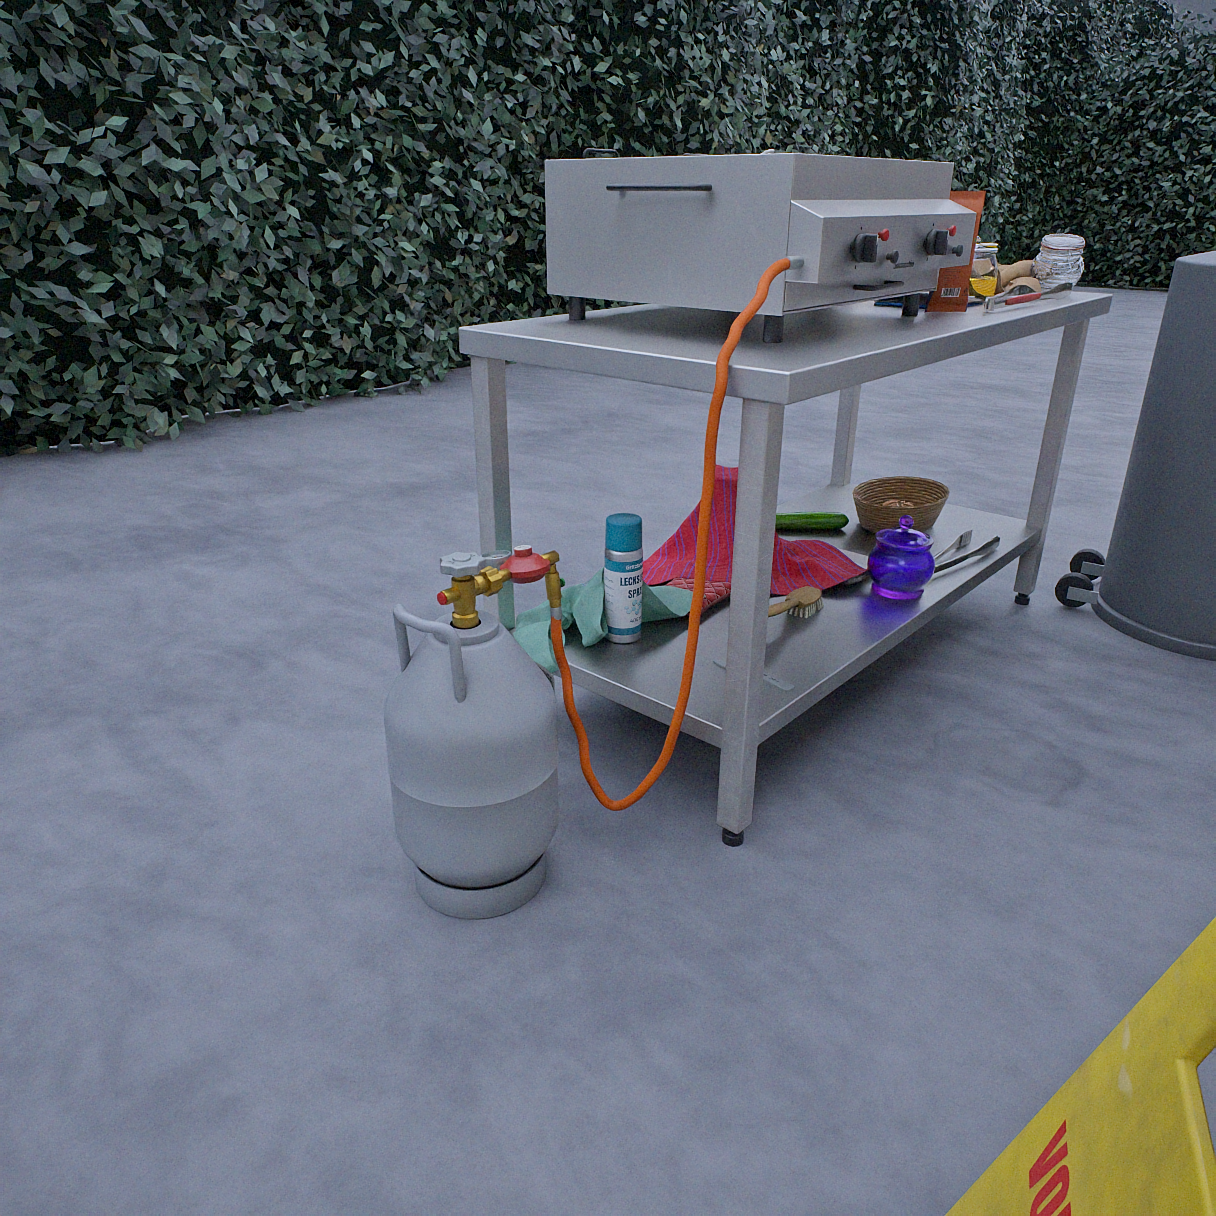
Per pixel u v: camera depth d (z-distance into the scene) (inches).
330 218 165.67
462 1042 43.29
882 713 70.86
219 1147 38.49
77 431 139.83
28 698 73.04
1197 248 369.58
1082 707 71.78
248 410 165.59
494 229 197.99
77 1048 42.92
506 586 64.33
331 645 81.75
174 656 79.72
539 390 187.93
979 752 65.94
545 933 49.68
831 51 260.75
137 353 137.98
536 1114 39.91
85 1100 40.46
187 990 46.06
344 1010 44.96
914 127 297.07
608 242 56.44
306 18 158.44
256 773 63.70
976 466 135.42
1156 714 70.84
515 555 49.28
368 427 157.82
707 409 171.83
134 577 96.05
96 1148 38.43
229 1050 42.84
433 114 174.61
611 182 54.99
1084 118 385.31
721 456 141.07
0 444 141.68
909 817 59.03
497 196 200.35
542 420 163.09
